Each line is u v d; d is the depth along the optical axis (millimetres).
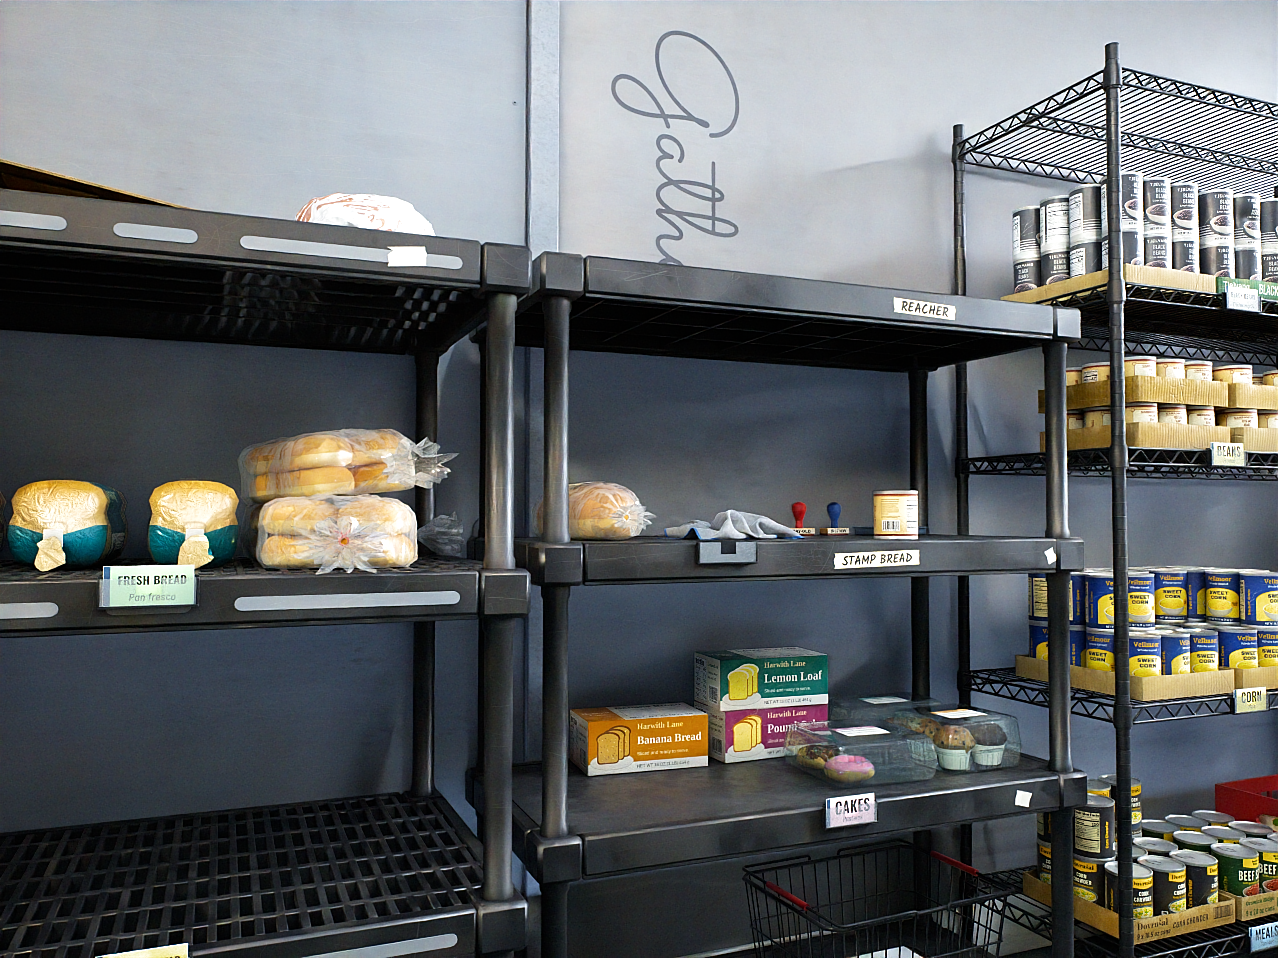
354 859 1424
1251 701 1958
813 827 1573
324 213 1356
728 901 2044
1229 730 2624
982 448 2337
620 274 1477
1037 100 2438
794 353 2094
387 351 1784
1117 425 1864
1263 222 2118
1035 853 2359
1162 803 2523
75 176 1626
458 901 1270
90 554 1275
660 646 2005
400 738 1796
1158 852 2073
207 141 1704
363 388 1791
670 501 2023
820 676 1940
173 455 1668
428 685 1753
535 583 1446
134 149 1660
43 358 1600
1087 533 2455
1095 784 2172
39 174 1135
